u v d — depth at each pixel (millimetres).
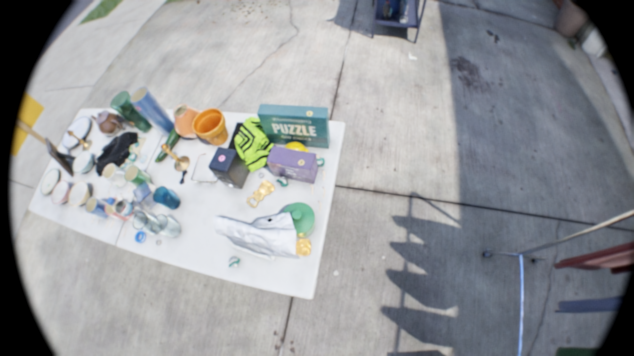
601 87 2116
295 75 2277
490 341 1318
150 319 1482
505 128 1922
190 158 1085
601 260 698
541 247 1191
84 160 1110
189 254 909
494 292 1434
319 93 2163
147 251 921
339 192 1778
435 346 1343
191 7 3090
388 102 2080
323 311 1473
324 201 964
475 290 1452
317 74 2264
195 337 1433
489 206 1665
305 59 2363
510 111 1994
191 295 1543
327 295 1510
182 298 1537
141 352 1390
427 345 1350
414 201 1718
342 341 1396
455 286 1474
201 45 2624
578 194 1643
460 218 1647
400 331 1396
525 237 1555
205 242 925
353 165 1857
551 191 1672
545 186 1693
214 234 936
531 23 2591
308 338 1413
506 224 1604
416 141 1910
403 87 2144
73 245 1724
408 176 1796
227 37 2638
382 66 2266
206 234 938
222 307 1507
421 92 2112
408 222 1662
